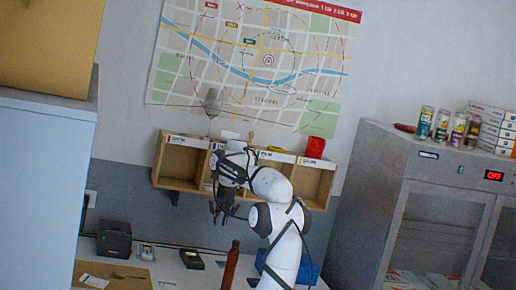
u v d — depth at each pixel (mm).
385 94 3085
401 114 3129
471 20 3109
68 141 1021
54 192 1033
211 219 3016
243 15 2826
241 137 2962
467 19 3103
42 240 1046
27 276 1053
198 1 2766
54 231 1047
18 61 1068
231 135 2827
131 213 2919
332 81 2992
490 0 3111
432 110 2675
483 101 3226
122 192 2887
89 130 1025
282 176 2186
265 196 2171
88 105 1073
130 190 2894
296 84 2954
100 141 2813
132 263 2654
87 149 1031
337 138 3076
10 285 1049
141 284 2459
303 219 2131
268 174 2197
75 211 1049
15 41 1059
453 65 3139
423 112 2681
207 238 3033
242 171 2262
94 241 2794
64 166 1028
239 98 2906
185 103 2853
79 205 1048
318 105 3002
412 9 3021
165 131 2814
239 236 3069
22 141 1003
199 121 2899
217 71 2855
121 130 2825
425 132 2688
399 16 3014
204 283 2622
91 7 1078
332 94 3006
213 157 2407
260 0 2829
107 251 2642
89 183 2842
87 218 2875
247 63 2879
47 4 1058
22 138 1002
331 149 3081
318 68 2962
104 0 1080
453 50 3121
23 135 1001
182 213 2976
